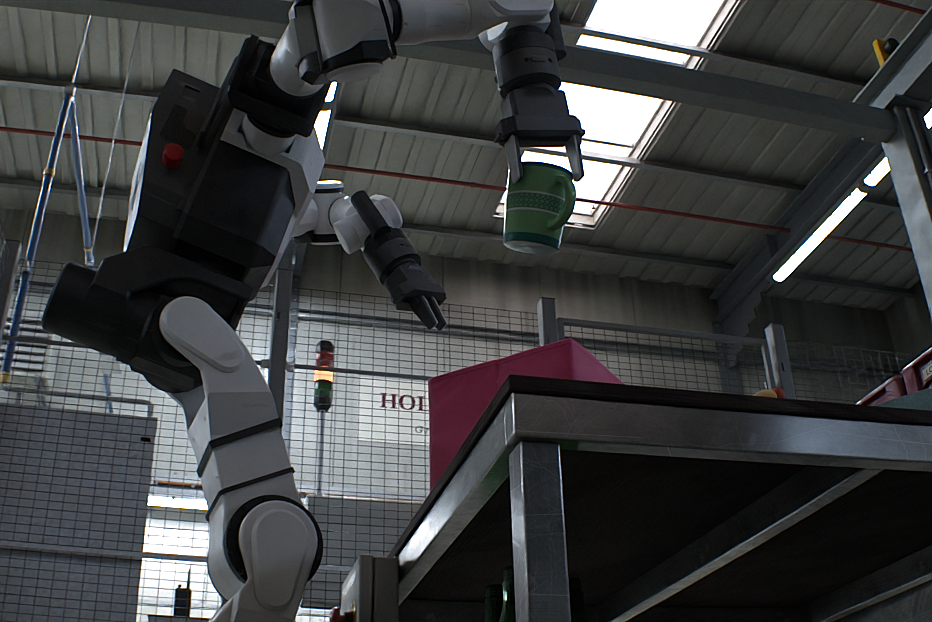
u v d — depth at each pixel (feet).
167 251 5.123
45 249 29.368
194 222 5.027
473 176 29.158
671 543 5.074
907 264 33.576
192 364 4.855
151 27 23.405
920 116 15.843
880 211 30.899
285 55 4.469
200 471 4.902
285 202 5.294
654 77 14.792
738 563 5.483
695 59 25.109
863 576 5.913
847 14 23.292
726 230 31.697
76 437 11.260
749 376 33.420
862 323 35.835
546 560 3.168
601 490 4.313
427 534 4.478
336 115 26.428
